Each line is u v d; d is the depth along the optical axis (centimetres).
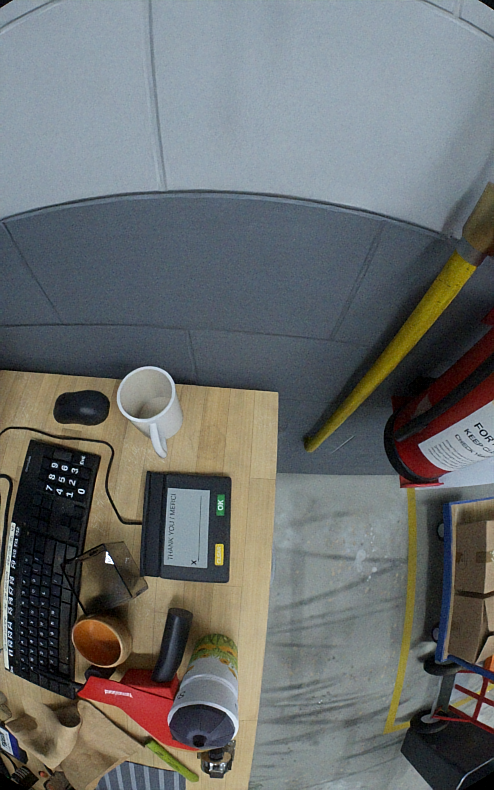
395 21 5.8
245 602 34.4
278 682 85.2
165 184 20.3
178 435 44.9
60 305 34.7
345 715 74.0
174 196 21.4
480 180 15.1
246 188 20.7
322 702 79.0
